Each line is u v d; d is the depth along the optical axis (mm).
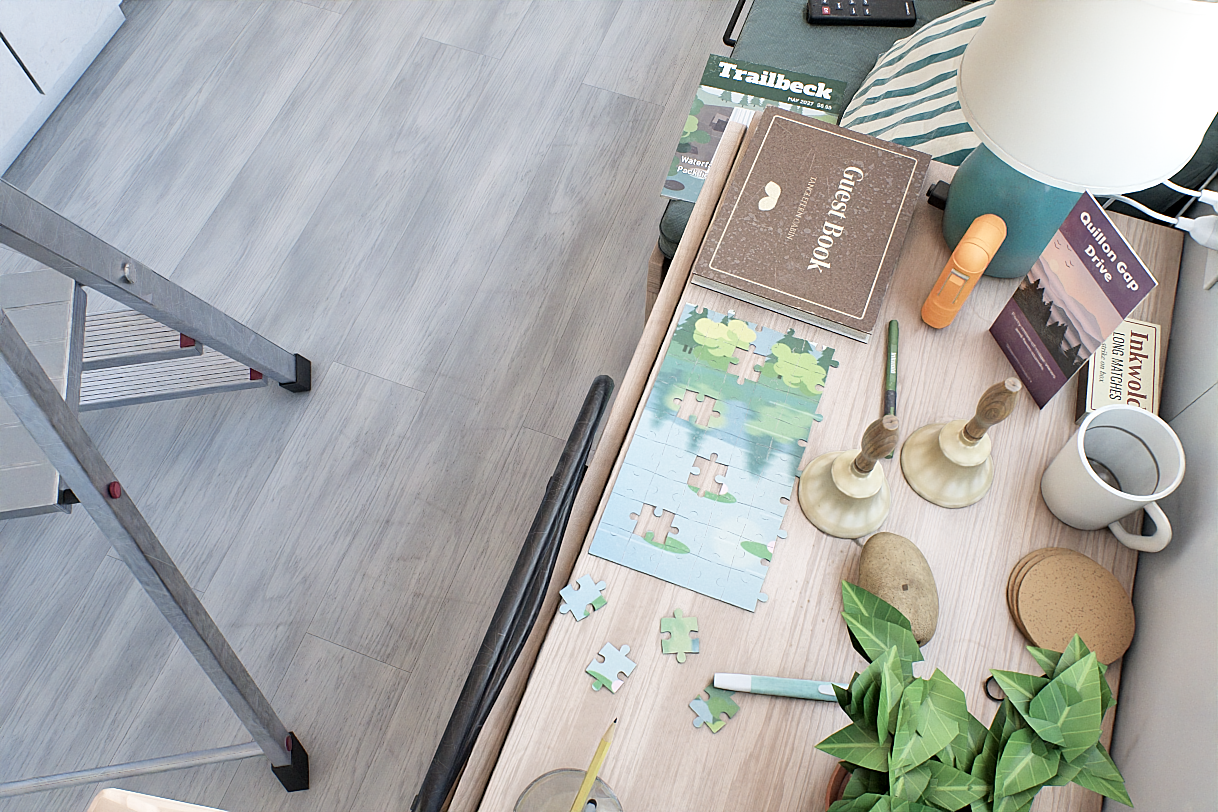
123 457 1713
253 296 1854
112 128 2023
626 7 2179
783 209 1004
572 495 877
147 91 2066
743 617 845
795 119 1054
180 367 1620
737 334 962
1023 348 924
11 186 934
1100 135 746
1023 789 657
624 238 1916
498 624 724
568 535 903
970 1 1595
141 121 2032
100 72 2087
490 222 1930
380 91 2071
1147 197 1033
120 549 1071
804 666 828
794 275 970
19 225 937
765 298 960
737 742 802
